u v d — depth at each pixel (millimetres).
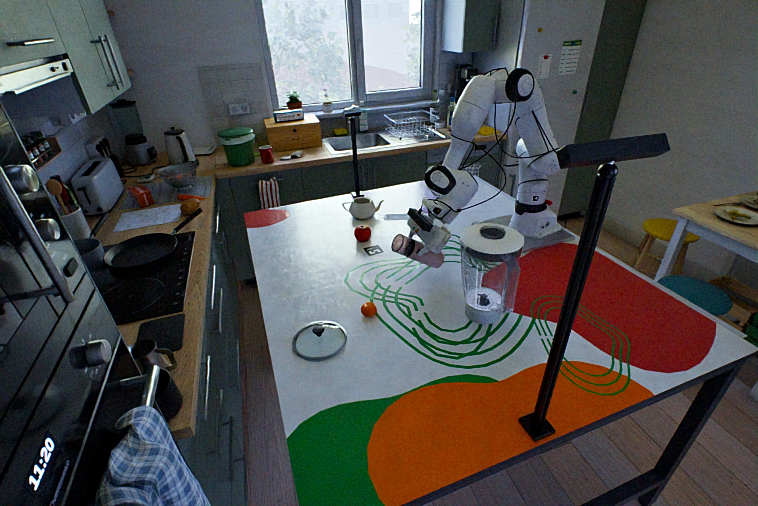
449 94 3240
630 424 1876
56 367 529
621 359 1097
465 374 1071
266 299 1386
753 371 2114
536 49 2599
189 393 992
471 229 1157
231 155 2426
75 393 557
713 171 2568
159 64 2538
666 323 1212
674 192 2840
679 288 2020
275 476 1726
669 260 2248
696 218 2034
